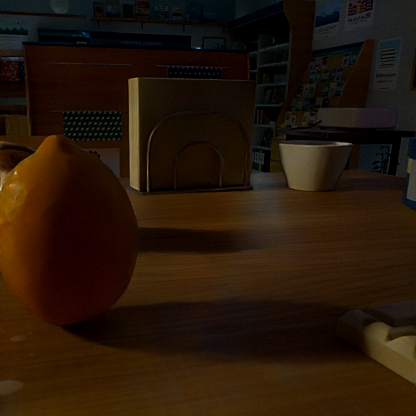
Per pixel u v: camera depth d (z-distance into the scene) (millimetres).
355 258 332
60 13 6989
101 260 193
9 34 7563
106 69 4230
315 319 236
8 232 189
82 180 188
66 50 4101
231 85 569
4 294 265
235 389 177
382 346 193
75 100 4238
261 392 175
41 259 186
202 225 422
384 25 5079
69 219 184
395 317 205
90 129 4212
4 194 193
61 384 180
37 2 7539
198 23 8146
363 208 497
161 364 194
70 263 188
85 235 187
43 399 170
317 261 325
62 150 193
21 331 222
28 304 204
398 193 585
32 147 3294
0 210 193
